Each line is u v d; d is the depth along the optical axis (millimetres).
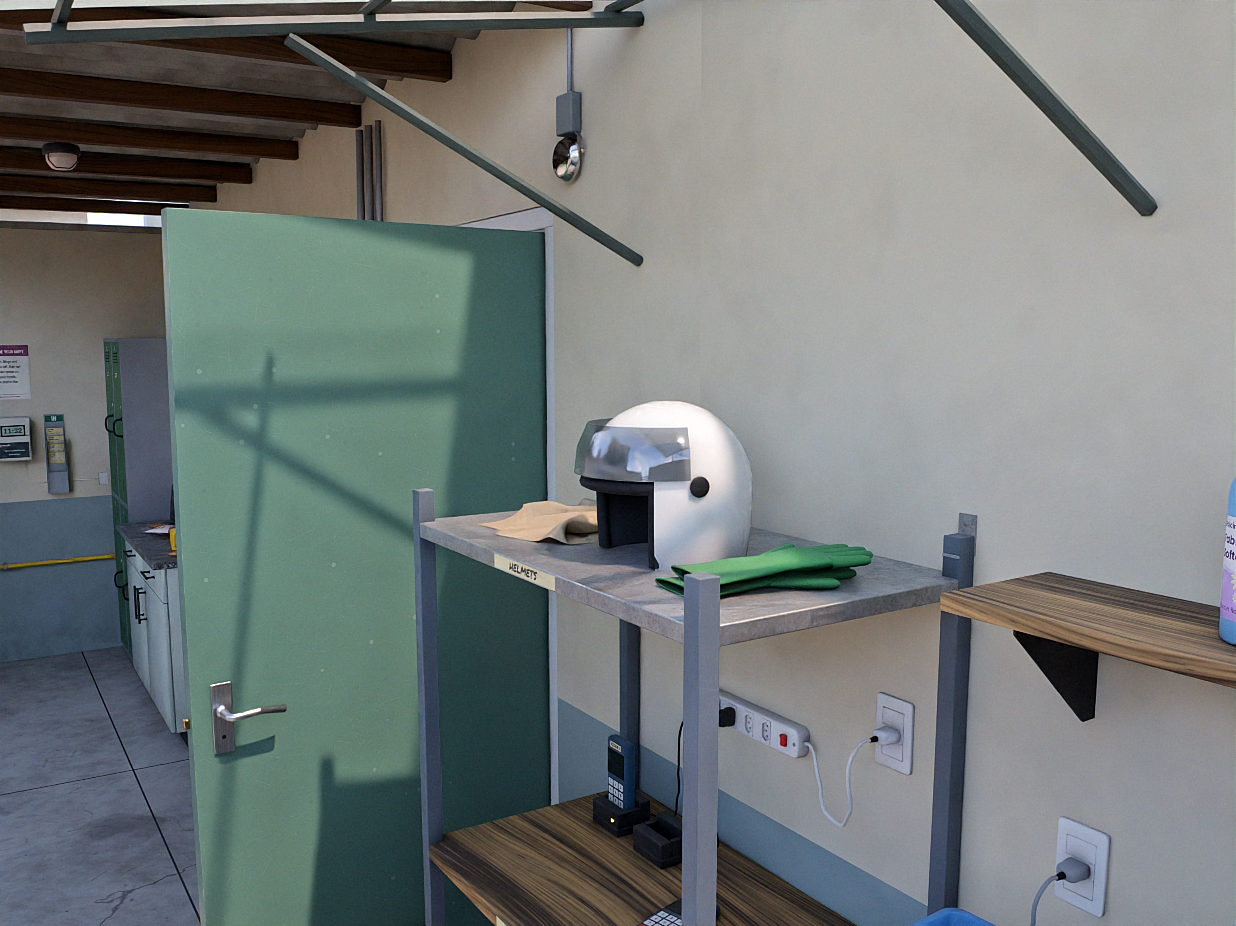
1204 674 1018
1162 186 1244
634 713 2287
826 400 1754
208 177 4681
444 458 2432
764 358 1879
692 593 1255
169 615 4467
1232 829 1218
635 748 2298
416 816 2470
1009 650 1475
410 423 2371
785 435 1845
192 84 3218
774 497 1880
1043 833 1443
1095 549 1352
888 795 1689
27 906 3264
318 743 2302
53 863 3545
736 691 2008
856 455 1704
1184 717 1262
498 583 2553
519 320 2522
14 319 5673
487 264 2455
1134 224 1277
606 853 2016
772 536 1834
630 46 2167
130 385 5351
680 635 1284
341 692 2326
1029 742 1455
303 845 2301
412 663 2428
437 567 2446
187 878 3463
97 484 5983
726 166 1932
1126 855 1337
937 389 1555
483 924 2614
